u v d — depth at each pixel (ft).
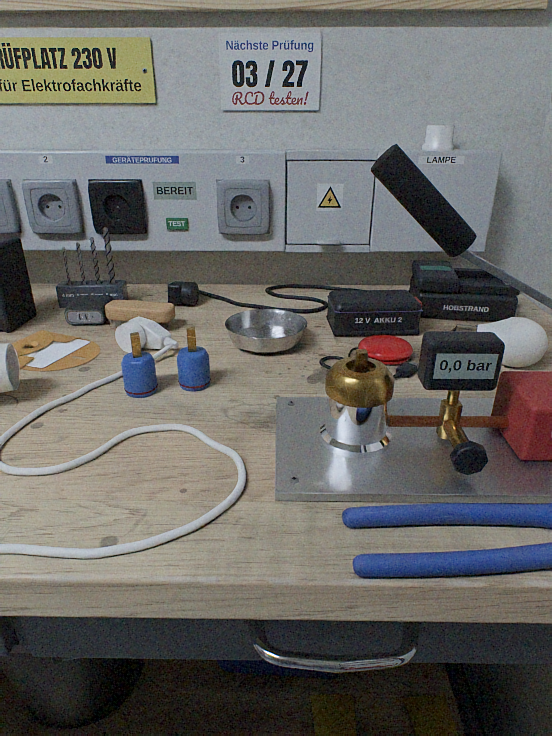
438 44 2.450
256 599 1.081
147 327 2.075
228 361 2.019
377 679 3.053
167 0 2.336
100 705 2.763
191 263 2.935
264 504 1.268
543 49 2.453
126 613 1.106
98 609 1.102
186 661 3.154
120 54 2.473
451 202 2.572
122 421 1.617
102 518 1.223
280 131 2.627
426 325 2.373
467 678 3.603
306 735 2.775
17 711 2.887
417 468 1.355
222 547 1.140
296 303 2.657
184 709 2.897
